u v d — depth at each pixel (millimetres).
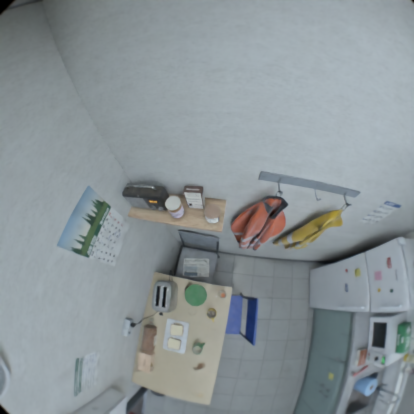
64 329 330
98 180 576
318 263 1874
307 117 354
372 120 265
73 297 426
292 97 316
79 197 480
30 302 221
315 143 423
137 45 226
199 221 781
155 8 139
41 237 310
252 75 291
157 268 1350
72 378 242
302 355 1213
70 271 433
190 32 205
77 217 478
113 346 621
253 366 1223
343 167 465
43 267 307
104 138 546
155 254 1290
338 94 256
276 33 179
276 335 1425
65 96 287
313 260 1822
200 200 746
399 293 438
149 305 1100
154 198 695
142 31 192
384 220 672
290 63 236
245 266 1945
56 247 374
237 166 608
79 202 483
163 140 541
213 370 799
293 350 1277
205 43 231
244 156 554
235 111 399
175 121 459
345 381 451
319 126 365
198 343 908
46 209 330
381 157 350
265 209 690
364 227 812
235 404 908
